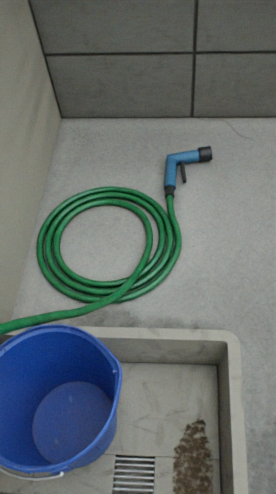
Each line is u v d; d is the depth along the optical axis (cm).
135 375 82.5
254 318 92.0
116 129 125.4
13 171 93.7
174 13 100.9
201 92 118.9
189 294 95.7
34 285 98.7
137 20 102.7
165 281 97.8
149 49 108.8
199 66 112.2
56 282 96.9
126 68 113.7
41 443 76.3
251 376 85.4
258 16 100.7
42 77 111.5
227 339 74.8
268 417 81.2
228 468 67.3
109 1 99.3
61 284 96.8
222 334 75.3
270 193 110.1
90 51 110.0
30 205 104.6
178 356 81.0
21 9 96.4
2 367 66.0
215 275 98.0
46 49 110.1
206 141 121.2
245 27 103.0
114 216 108.3
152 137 123.0
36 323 66.2
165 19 102.2
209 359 81.4
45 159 115.3
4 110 88.4
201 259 100.5
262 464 77.0
